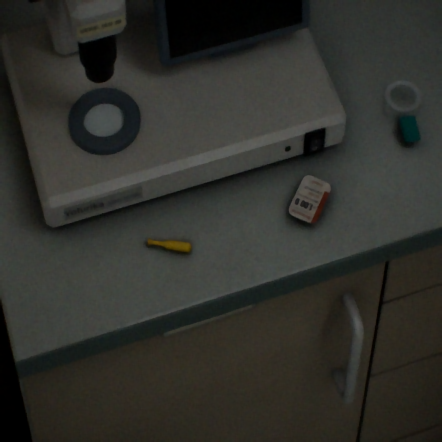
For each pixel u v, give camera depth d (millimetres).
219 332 1207
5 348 1906
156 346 1187
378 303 1270
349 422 1439
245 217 1169
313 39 1289
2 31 1293
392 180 1193
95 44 1073
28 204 1176
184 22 1160
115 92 1183
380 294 1260
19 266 1139
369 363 1368
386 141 1218
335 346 1303
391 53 1279
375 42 1287
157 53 1219
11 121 1229
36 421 1209
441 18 1306
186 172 1156
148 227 1162
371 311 1277
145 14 1247
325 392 1367
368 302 1262
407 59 1275
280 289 1144
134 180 1142
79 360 1159
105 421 1253
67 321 1108
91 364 1171
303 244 1153
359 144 1216
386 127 1227
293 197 1181
